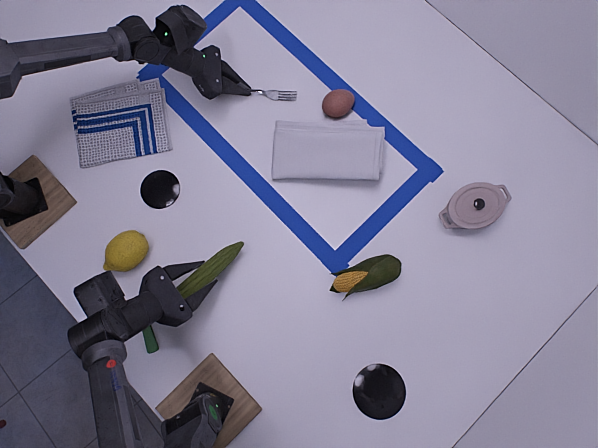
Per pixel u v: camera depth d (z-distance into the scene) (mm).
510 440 738
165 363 914
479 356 902
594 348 756
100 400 553
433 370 899
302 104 1017
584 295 920
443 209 919
